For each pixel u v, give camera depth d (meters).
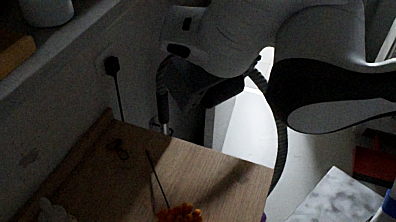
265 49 2.791
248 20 0.346
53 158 0.755
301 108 0.322
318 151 2.024
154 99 1.226
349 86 0.301
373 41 2.334
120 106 0.937
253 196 0.767
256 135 2.108
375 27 2.258
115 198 0.758
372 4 2.223
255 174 0.811
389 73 0.293
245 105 2.302
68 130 0.780
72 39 0.366
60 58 0.354
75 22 0.391
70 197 0.758
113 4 0.424
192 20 0.435
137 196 0.763
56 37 0.368
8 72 0.319
